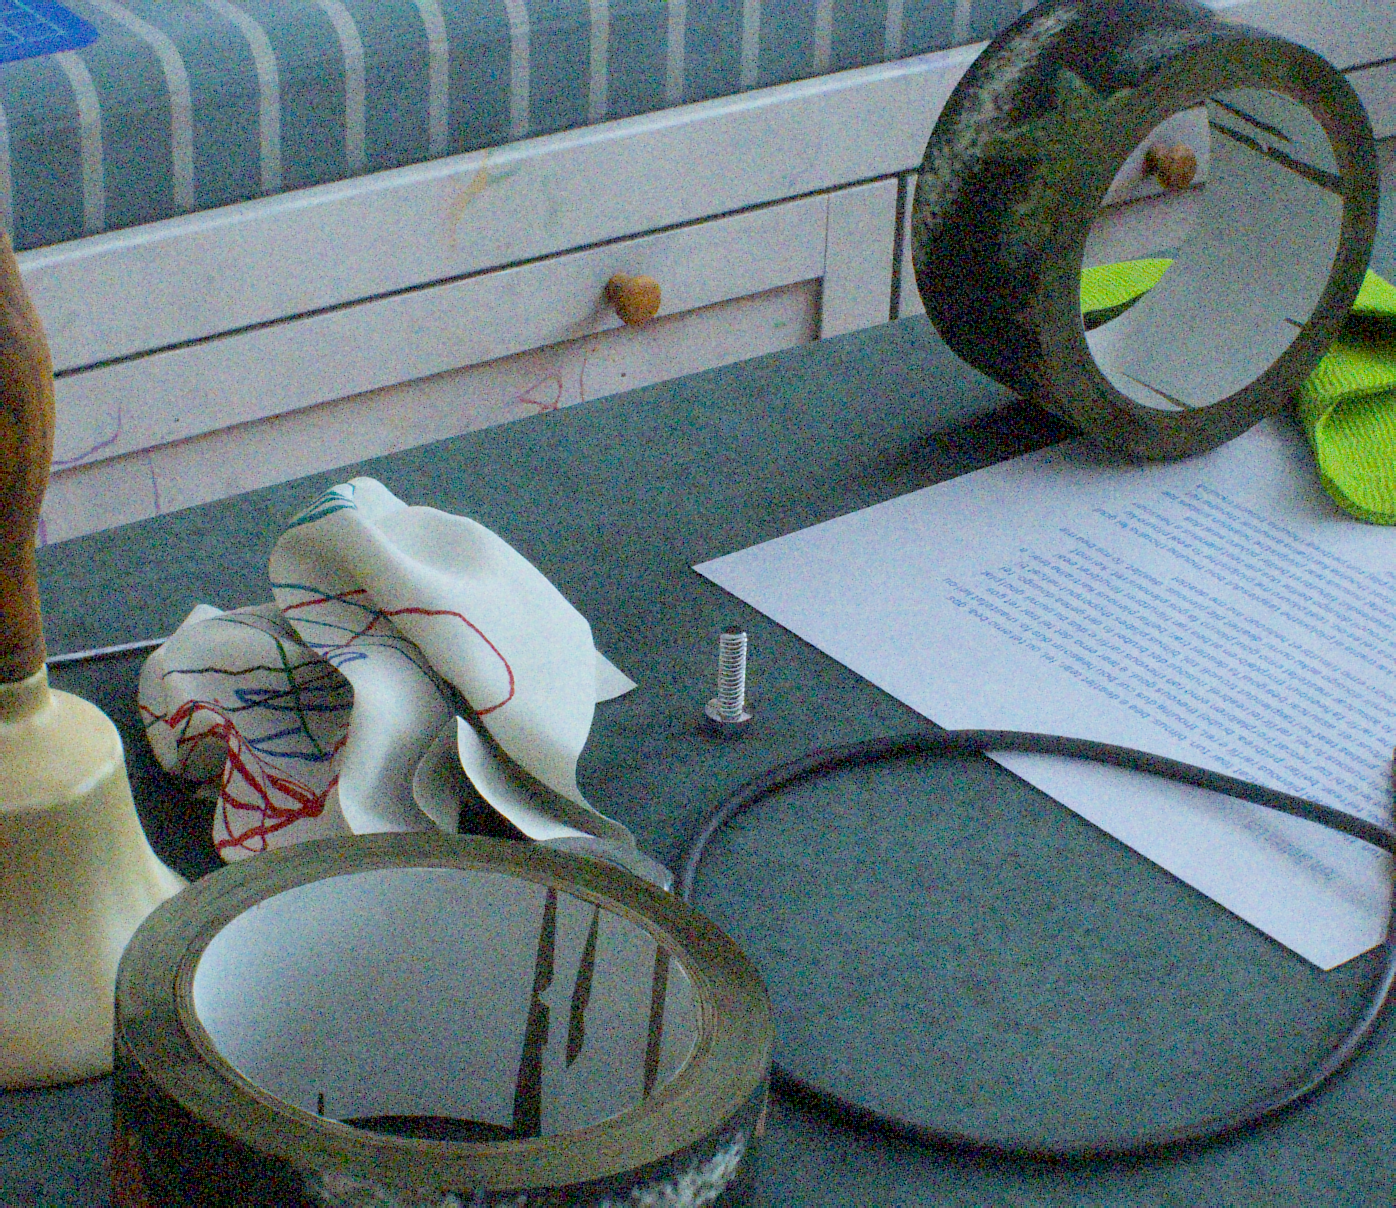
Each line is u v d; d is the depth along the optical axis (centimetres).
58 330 211.4
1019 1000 71.6
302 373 223.2
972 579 87.0
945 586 86.6
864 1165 66.7
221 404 220.6
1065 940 73.6
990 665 83.3
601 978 64.7
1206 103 95.6
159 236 212.9
